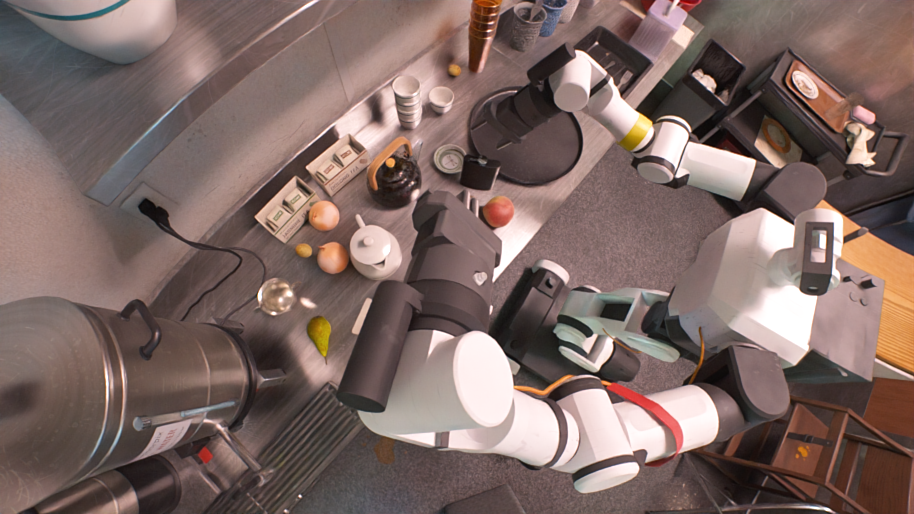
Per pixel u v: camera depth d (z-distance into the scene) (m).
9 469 0.240
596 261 1.844
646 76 1.120
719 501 1.553
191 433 0.443
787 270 0.404
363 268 0.731
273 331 0.766
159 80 0.241
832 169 1.575
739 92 1.665
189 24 0.260
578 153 0.943
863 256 1.126
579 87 0.534
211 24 0.261
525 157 0.930
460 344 0.206
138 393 0.322
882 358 1.023
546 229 1.866
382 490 1.474
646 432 0.364
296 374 0.747
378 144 0.909
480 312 0.269
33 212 0.368
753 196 0.558
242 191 0.744
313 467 0.676
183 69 0.246
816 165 1.637
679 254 1.903
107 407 0.270
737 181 0.554
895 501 0.958
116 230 0.504
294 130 0.749
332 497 1.444
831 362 0.386
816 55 1.290
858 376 0.371
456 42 0.946
